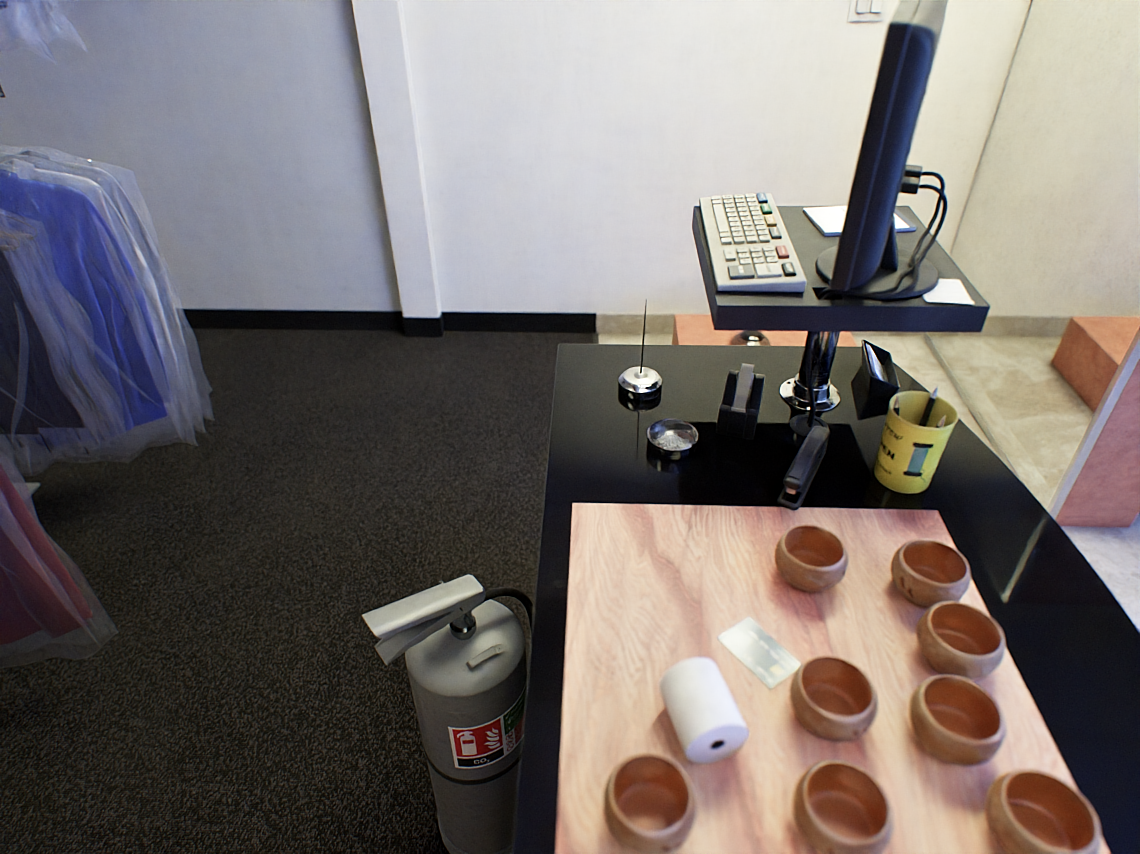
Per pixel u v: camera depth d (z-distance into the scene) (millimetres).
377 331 3302
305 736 1825
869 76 2626
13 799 1723
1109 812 768
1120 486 2231
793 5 2508
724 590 990
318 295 3221
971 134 2727
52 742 1827
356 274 3155
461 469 2578
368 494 2487
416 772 1751
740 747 804
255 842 1638
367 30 2559
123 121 2825
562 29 2577
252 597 2158
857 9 2497
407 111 2708
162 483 2544
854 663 902
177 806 1701
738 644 922
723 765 806
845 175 2830
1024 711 852
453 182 2905
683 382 1365
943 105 2673
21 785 1747
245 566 2250
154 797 1718
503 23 2573
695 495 1133
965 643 913
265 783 1737
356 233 3046
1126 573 2188
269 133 2826
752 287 1083
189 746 1811
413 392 2938
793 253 1140
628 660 908
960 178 2821
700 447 1221
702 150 2795
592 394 1340
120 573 2237
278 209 3000
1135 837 749
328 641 2037
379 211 2987
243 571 2235
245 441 2714
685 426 1238
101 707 1896
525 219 2981
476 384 2975
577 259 3073
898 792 783
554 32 2583
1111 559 2230
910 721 843
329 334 3287
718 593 986
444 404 2873
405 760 1774
